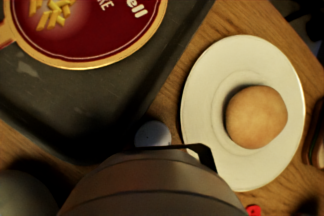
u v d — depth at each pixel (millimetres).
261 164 233
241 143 205
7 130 176
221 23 232
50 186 186
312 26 1433
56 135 181
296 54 263
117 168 61
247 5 242
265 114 193
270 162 234
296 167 263
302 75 266
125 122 189
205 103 216
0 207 109
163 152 105
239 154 230
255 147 213
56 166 188
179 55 196
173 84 217
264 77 240
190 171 60
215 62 214
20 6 129
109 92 198
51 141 171
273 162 234
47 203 142
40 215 130
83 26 142
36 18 133
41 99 182
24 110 175
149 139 203
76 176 193
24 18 131
